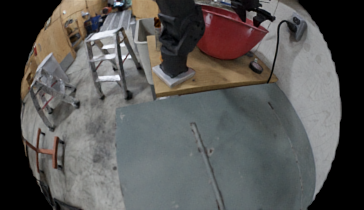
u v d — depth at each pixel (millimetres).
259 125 201
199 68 289
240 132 189
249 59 370
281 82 325
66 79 1271
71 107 1128
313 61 153
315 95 181
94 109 1158
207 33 233
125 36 953
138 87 1399
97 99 1241
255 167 153
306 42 150
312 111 202
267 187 131
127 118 185
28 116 779
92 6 2426
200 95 228
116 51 863
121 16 3006
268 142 180
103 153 908
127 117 186
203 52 344
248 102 232
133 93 1338
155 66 256
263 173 147
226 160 160
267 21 275
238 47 239
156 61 292
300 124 214
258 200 120
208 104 217
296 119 222
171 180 139
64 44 1253
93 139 964
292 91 282
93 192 674
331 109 104
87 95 1261
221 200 123
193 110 206
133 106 199
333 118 91
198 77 268
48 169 579
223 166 154
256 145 176
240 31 188
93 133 999
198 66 294
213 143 174
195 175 145
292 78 270
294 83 266
